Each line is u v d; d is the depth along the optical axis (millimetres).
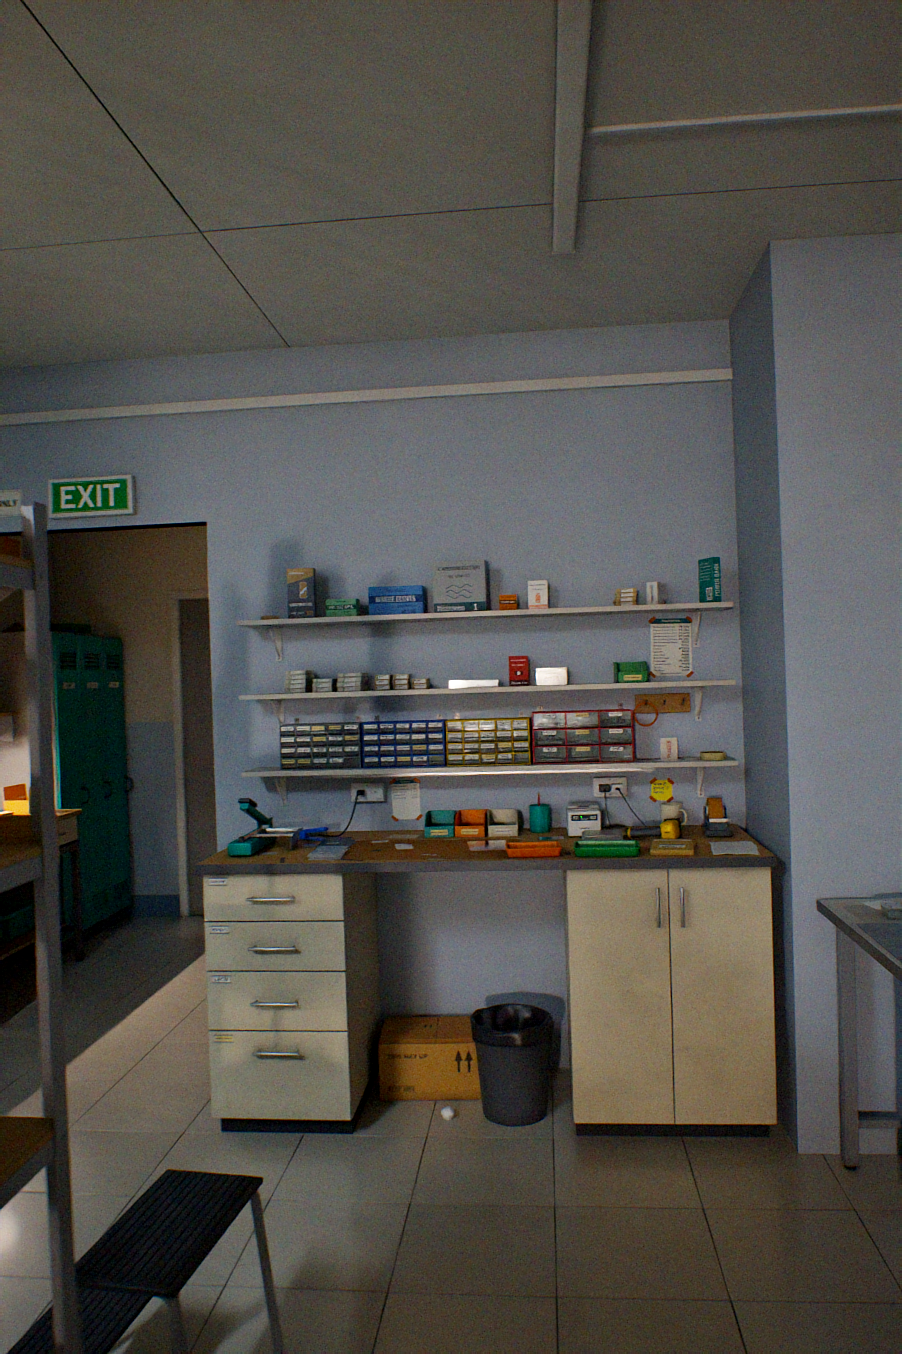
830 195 2658
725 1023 2994
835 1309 2205
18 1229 2647
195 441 3790
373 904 3632
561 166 2381
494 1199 2743
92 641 5863
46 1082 1340
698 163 2472
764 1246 2465
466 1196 2764
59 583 6356
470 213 2711
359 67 2039
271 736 3765
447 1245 2523
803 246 2921
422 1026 3549
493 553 3677
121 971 5088
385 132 2290
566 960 3483
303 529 3749
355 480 3728
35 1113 3388
